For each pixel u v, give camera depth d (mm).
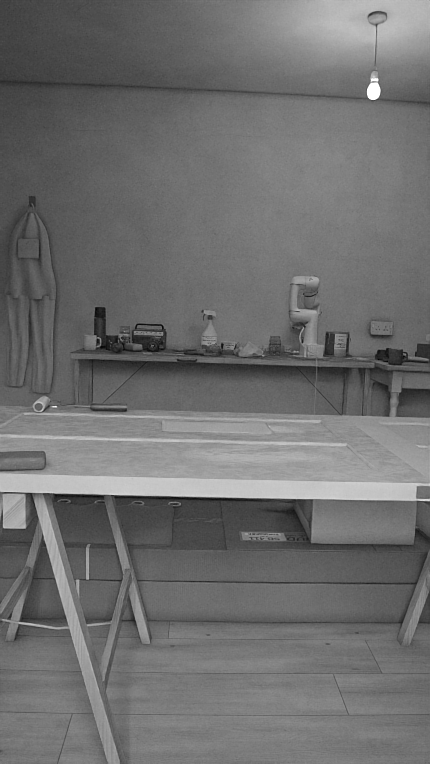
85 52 3420
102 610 2030
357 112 4027
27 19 3026
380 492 1175
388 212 4113
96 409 1847
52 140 3970
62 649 1849
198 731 1506
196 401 4212
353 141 4049
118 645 1885
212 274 4115
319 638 1968
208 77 3745
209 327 4021
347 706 1623
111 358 3571
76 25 3083
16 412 1782
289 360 3615
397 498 1178
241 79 3759
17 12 2953
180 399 4206
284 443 1508
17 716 1533
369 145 4056
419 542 2141
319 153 4049
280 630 2011
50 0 2827
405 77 3614
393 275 4165
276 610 2055
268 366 4204
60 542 1236
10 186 3993
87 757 1401
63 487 1148
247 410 4234
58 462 1237
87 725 1512
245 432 1635
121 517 2296
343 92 3913
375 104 4026
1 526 1229
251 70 3609
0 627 1563
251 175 4048
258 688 1692
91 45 3323
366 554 2052
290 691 1683
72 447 1398
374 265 4152
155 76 3756
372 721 1564
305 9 2840
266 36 3144
